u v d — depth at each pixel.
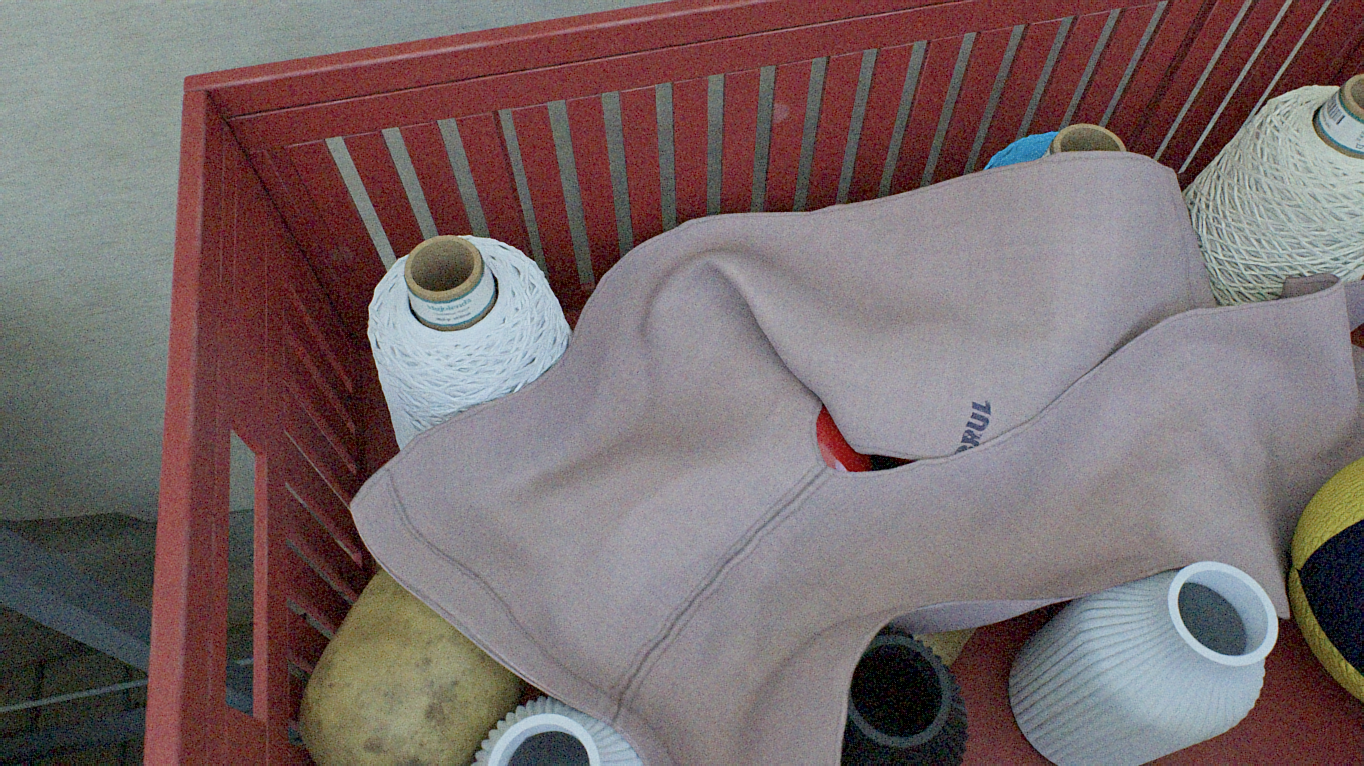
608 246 0.534
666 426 0.458
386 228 0.482
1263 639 0.332
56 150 0.506
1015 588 0.425
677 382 0.474
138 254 0.583
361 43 0.495
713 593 0.404
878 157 0.520
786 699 0.356
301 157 0.431
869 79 0.597
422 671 0.345
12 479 0.754
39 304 0.598
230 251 0.379
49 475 0.761
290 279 0.453
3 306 0.592
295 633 0.367
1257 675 0.356
